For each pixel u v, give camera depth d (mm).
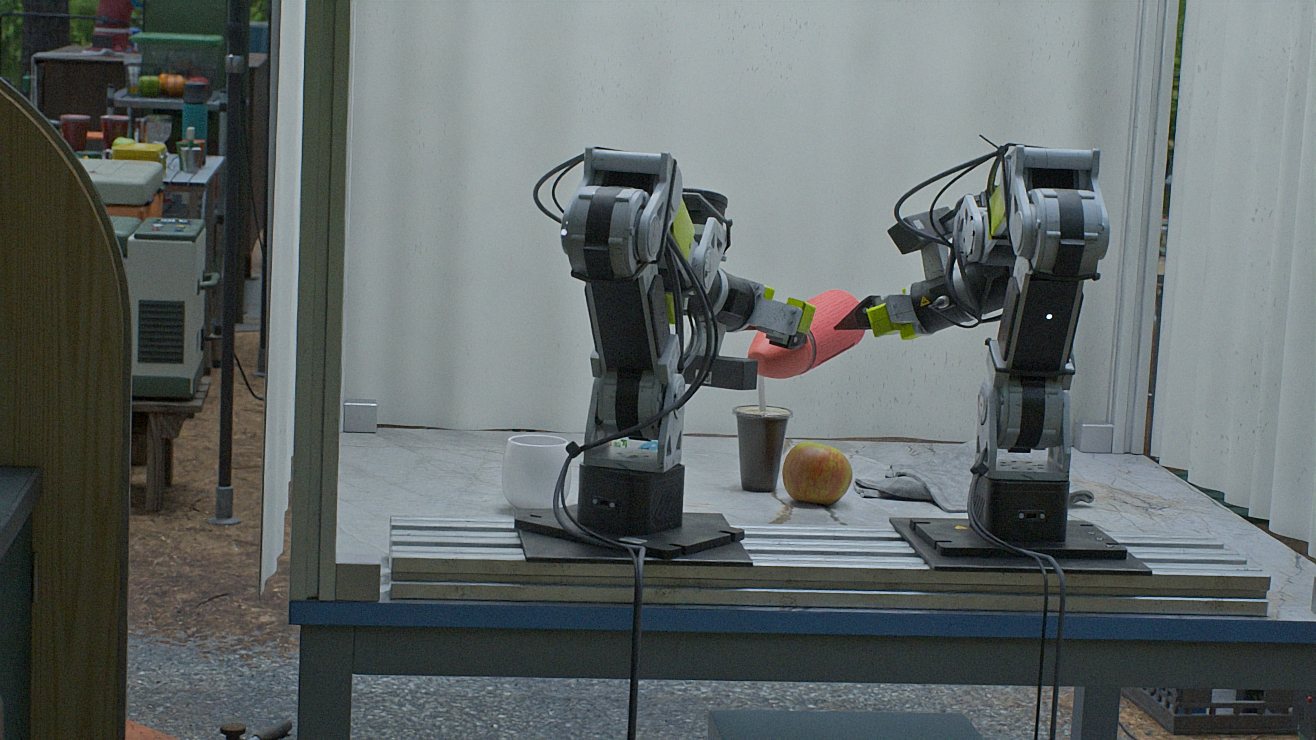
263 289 8607
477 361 3134
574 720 4853
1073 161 2328
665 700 5016
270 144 2255
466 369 3132
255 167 10248
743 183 3150
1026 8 3165
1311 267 2706
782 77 3129
